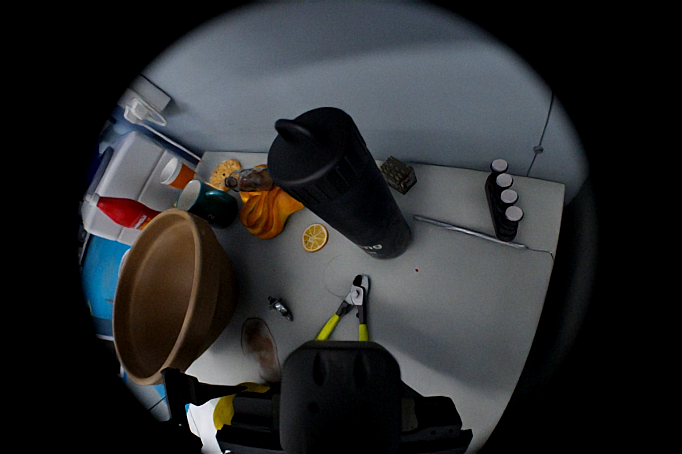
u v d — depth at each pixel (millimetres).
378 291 290
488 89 181
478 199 273
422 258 280
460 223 274
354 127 134
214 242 308
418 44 168
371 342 108
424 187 310
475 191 278
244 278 401
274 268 379
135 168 540
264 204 377
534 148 215
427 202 301
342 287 314
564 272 225
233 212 461
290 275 359
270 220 378
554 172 233
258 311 363
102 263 2962
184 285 438
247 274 401
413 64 189
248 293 386
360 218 180
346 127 130
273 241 400
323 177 130
